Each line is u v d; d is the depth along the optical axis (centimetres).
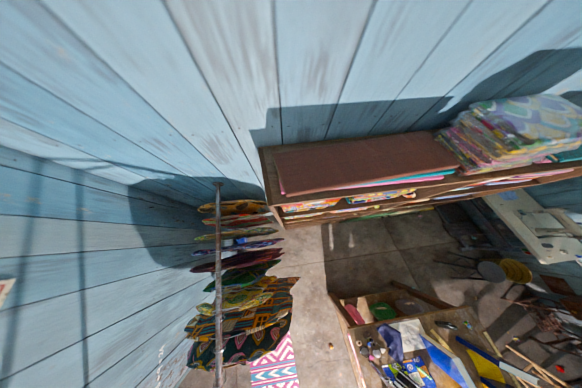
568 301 138.8
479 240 218.7
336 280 195.7
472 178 52.3
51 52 25.9
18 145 43.7
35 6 21.2
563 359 161.4
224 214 122.2
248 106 41.4
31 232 44.8
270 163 55.5
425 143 49.7
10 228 41.5
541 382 153.6
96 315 55.0
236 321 72.6
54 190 51.2
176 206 108.8
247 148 59.9
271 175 53.0
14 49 25.0
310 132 55.7
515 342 167.7
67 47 25.6
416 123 58.7
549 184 158.8
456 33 31.3
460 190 87.1
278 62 32.1
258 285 94.6
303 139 59.2
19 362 38.9
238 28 26.1
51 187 50.7
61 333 46.4
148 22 24.0
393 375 99.2
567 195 150.2
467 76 41.5
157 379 70.7
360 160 46.4
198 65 31.5
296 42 29.2
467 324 110.7
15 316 39.7
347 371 157.5
